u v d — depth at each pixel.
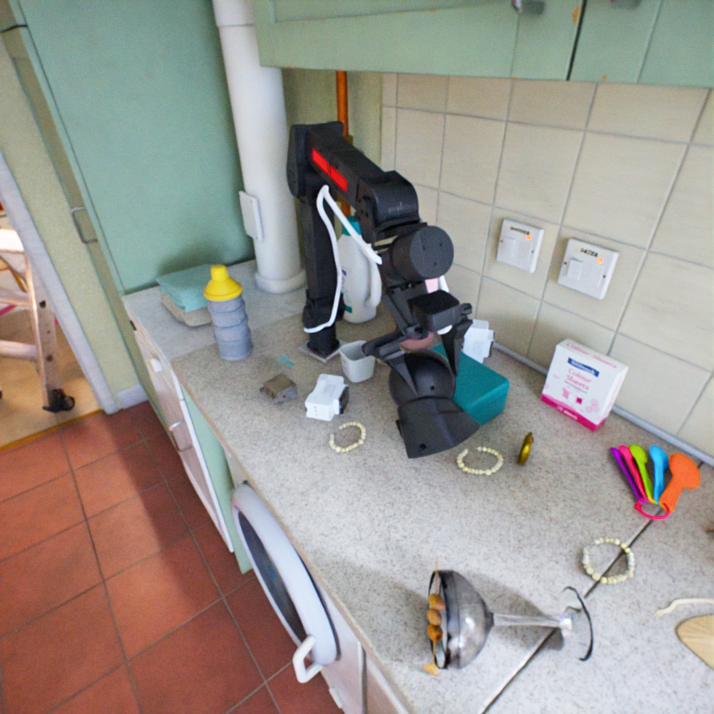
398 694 0.487
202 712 1.192
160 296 1.316
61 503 1.747
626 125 0.641
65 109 1.097
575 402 0.786
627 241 0.698
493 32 0.433
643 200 0.659
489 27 0.434
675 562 0.583
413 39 0.510
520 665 0.491
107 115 1.153
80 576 1.505
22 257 2.301
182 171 1.325
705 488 0.678
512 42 0.422
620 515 0.642
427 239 0.510
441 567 0.582
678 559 0.586
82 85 1.096
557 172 0.746
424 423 0.630
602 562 0.585
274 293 1.321
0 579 1.500
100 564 1.538
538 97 0.726
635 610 0.535
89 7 1.039
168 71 1.189
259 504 0.947
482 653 0.500
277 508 0.661
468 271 0.988
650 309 0.708
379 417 0.818
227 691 1.230
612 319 0.764
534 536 0.617
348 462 0.731
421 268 0.511
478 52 0.453
